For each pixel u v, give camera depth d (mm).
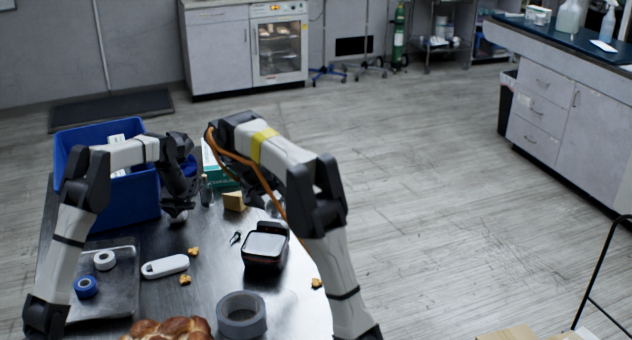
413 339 2203
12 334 2173
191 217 1455
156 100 4468
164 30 4503
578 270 2578
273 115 4299
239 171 1040
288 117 4263
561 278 2528
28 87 4280
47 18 4066
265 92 4763
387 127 4101
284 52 4550
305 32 4516
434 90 4840
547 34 3172
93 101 4475
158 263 1250
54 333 936
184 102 4562
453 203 3144
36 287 946
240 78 4518
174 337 994
